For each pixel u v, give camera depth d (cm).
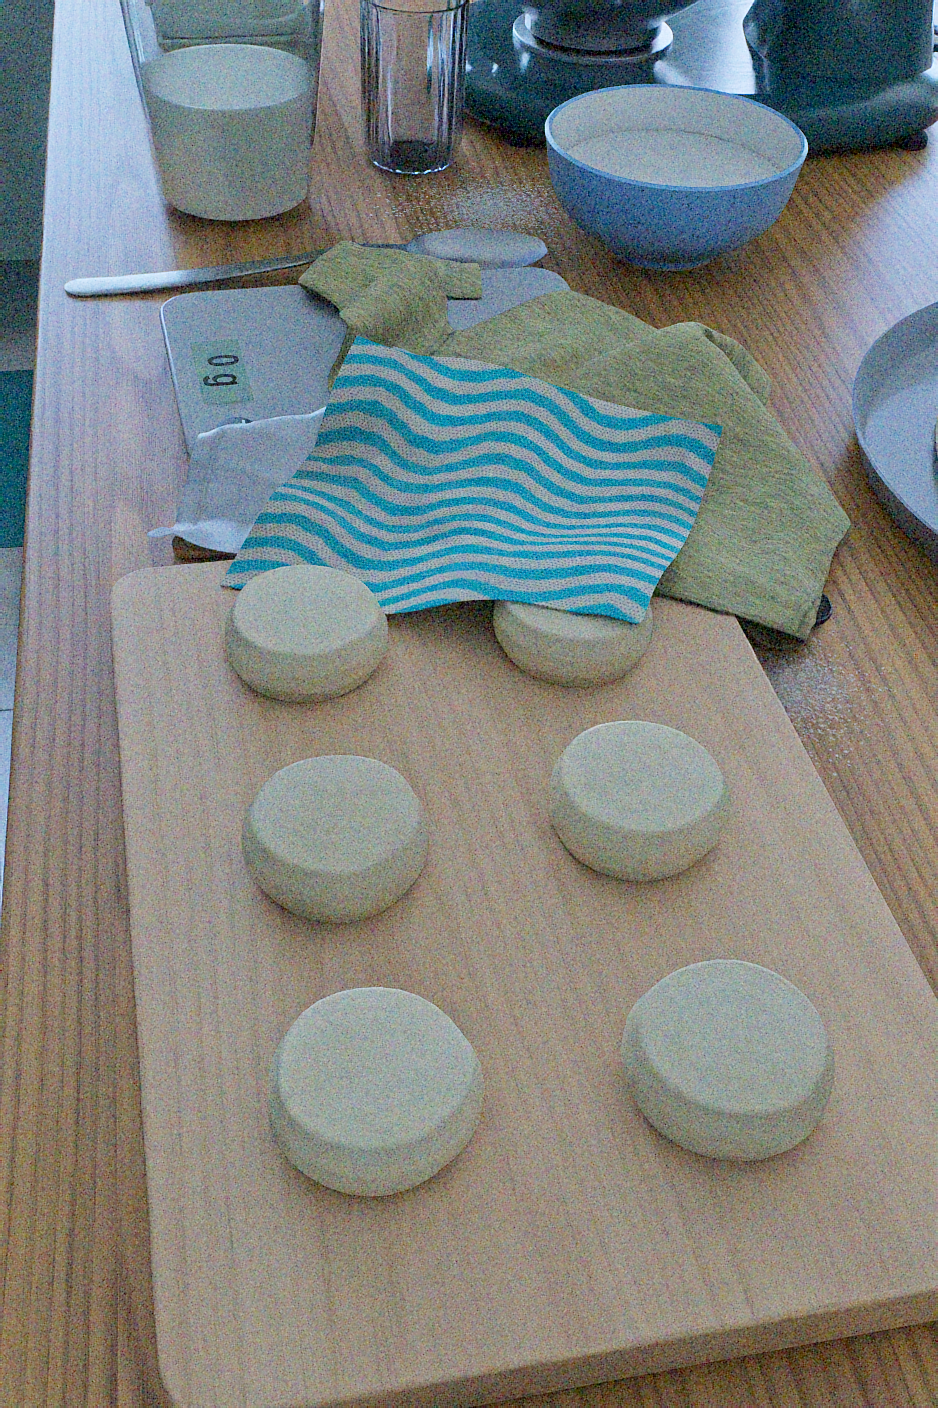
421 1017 46.6
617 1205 45.0
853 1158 46.4
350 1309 42.4
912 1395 43.3
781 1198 45.4
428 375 74.7
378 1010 46.7
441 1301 42.7
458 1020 49.6
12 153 242.1
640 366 75.7
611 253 93.7
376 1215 44.5
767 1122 44.8
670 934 52.5
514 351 79.3
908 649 67.2
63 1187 47.0
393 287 80.4
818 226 97.4
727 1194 45.4
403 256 88.6
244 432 73.0
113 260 90.7
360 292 84.3
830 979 51.3
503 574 62.8
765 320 88.3
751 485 72.1
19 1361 43.1
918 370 84.2
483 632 63.9
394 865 51.5
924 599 69.9
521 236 92.1
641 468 72.5
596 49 106.3
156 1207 44.5
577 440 73.3
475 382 74.3
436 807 56.5
